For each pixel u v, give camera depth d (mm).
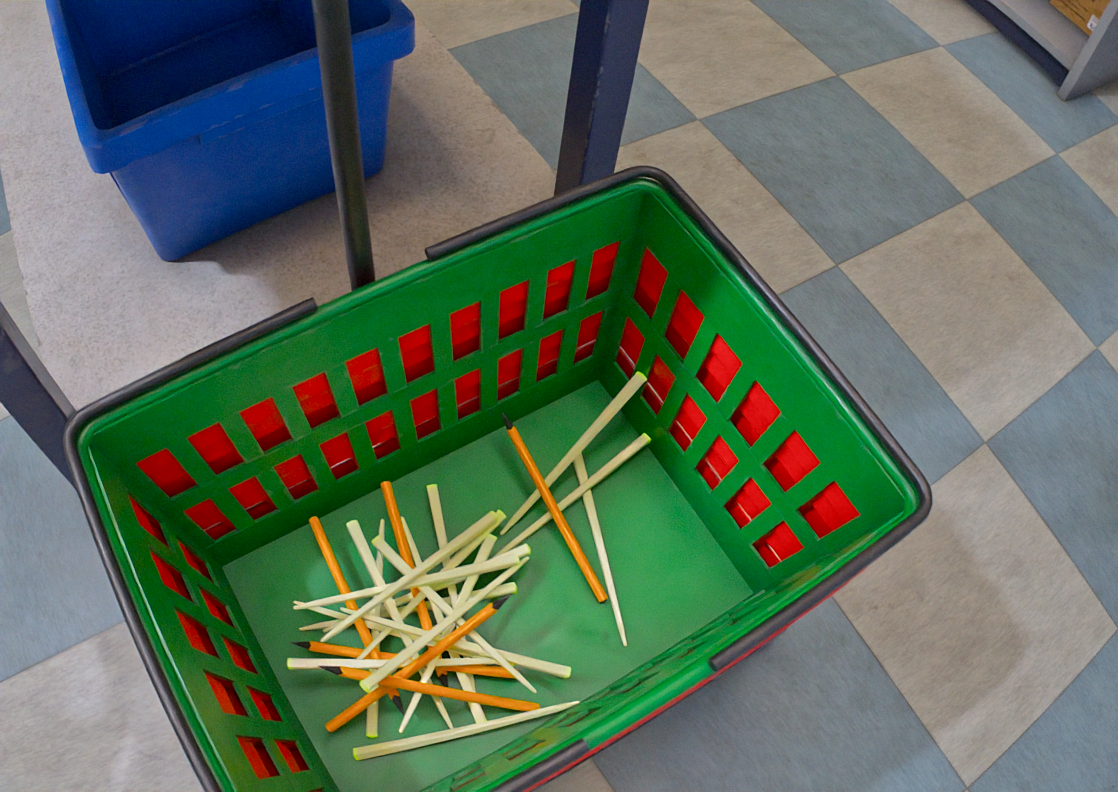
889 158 1208
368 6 727
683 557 710
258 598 657
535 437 753
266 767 496
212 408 537
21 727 701
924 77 1334
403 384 635
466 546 671
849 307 1054
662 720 785
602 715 439
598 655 663
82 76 665
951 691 816
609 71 682
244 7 949
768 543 683
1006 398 1010
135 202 683
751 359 600
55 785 679
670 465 738
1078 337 1078
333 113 435
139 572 456
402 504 711
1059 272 1137
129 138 602
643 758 765
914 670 826
